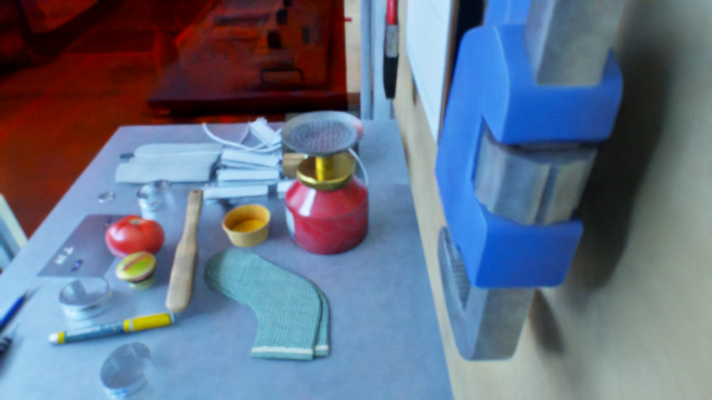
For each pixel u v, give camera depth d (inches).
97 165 37.91
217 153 38.69
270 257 29.06
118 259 29.10
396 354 23.37
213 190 33.56
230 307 25.92
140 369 22.88
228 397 21.64
